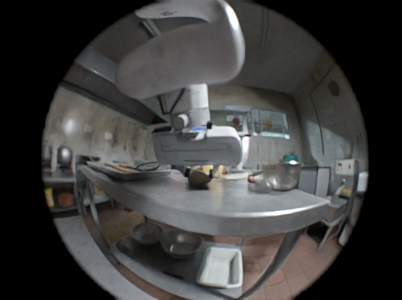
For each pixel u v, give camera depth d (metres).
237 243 0.578
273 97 2.015
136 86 0.067
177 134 0.206
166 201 0.133
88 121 0.893
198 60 0.052
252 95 2.149
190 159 0.215
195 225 0.114
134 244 0.443
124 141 1.946
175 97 0.131
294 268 0.211
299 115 1.756
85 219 0.462
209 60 0.052
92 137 1.065
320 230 0.439
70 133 0.516
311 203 0.088
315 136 1.257
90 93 0.656
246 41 0.818
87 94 0.613
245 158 2.082
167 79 0.069
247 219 0.101
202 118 0.158
